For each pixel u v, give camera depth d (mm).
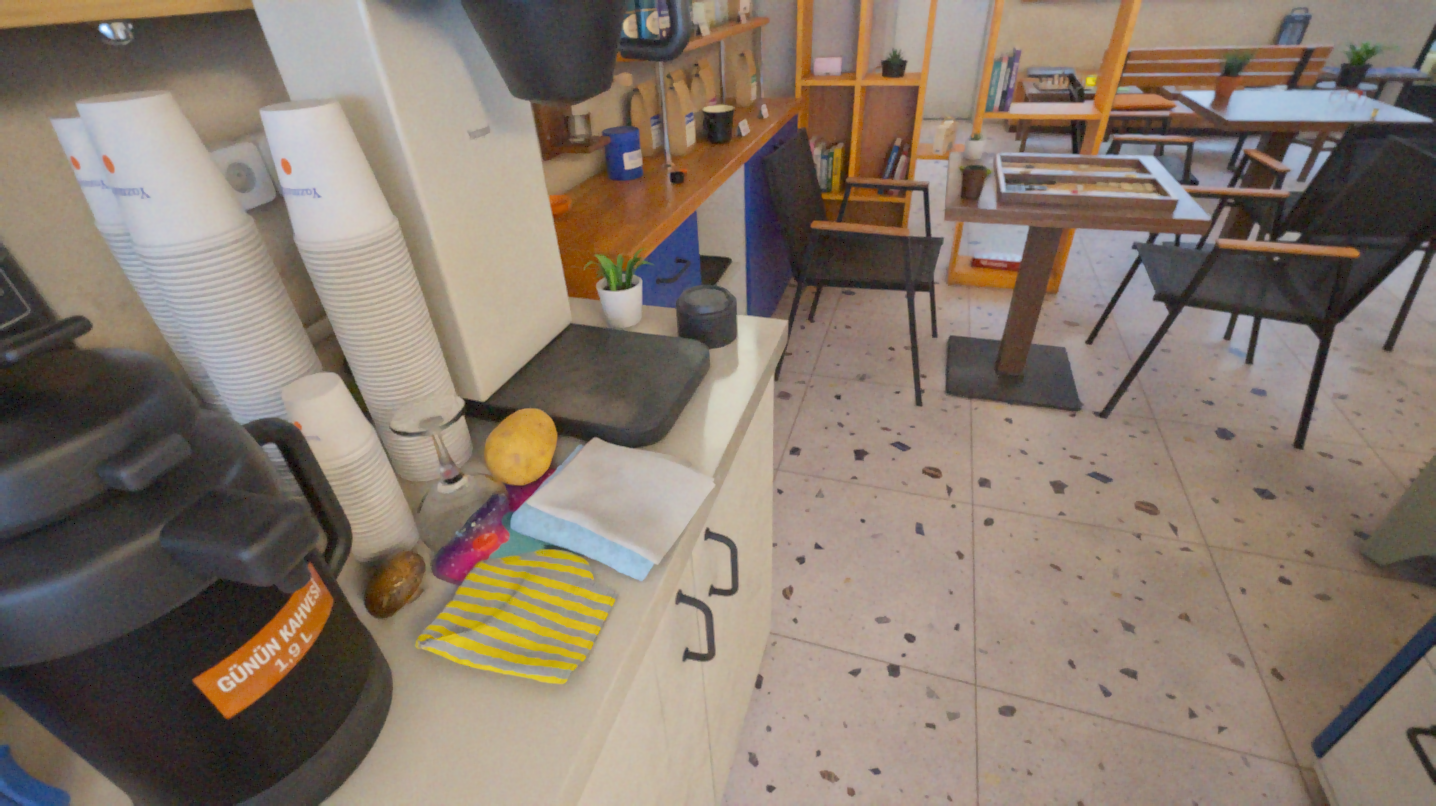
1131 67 4059
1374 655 1427
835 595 1635
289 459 461
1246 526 1758
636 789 664
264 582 310
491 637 521
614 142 1664
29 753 477
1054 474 1970
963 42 5930
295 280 972
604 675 506
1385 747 1018
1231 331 2563
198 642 339
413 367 648
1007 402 2298
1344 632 1477
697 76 2019
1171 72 4014
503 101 727
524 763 452
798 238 2289
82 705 323
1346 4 4888
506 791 437
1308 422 1958
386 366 631
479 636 521
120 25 560
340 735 434
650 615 562
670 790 797
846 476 2011
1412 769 964
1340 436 2052
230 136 854
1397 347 2471
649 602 563
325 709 421
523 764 452
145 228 509
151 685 331
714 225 2214
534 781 442
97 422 295
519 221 788
